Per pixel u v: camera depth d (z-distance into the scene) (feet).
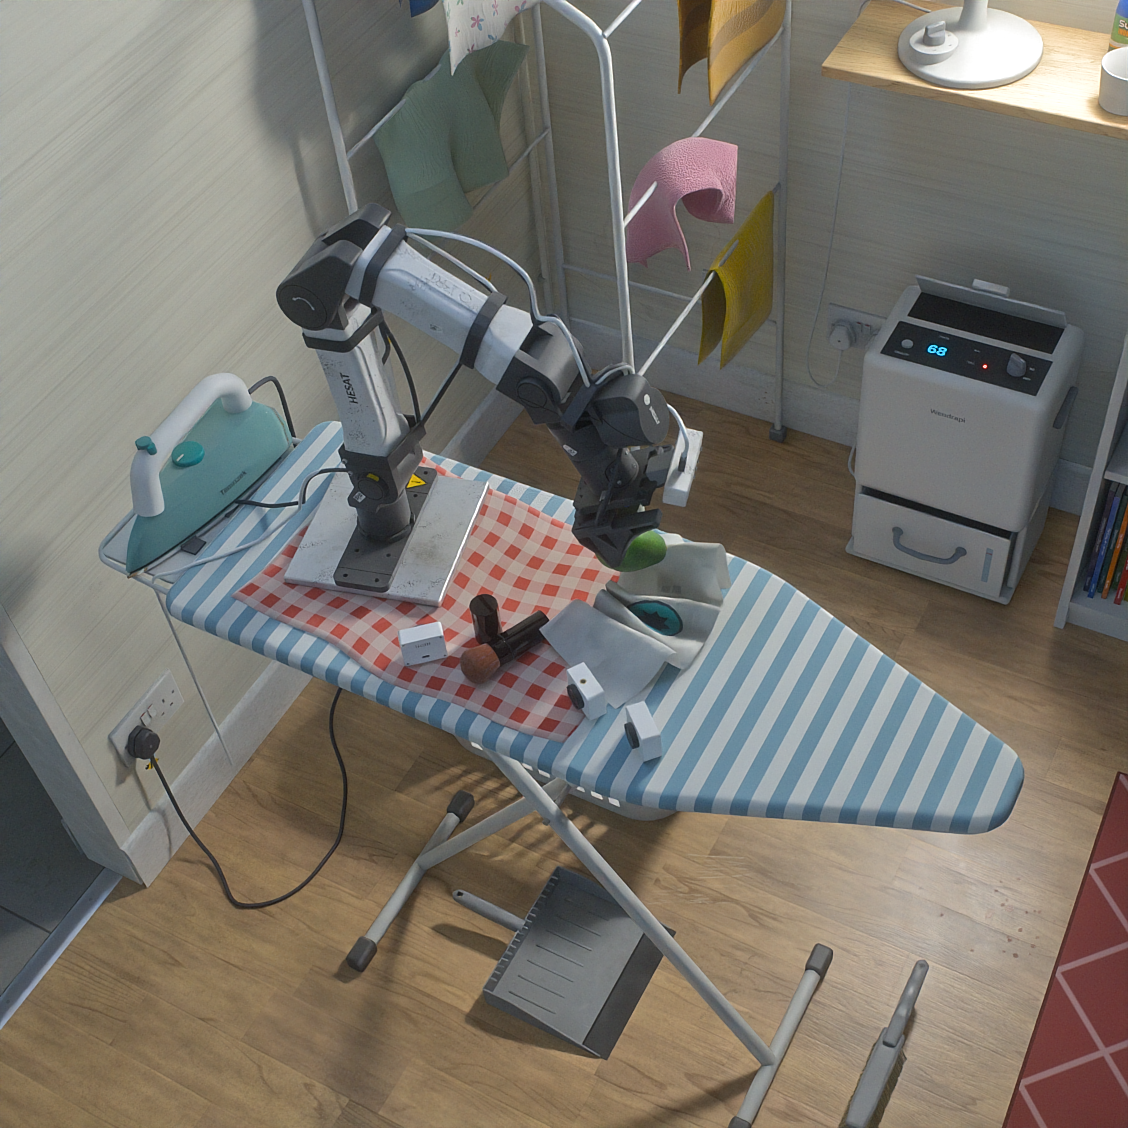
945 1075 7.521
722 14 7.173
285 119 7.523
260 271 7.737
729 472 10.290
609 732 5.473
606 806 8.612
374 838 8.656
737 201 9.393
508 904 8.319
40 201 6.289
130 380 7.133
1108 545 8.755
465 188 8.653
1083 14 7.522
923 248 8.970
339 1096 7.695
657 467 5.290
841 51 7.615
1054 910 8.042
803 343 9.959
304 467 6.474
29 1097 7.822
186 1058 7.891
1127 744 8.664
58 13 6.056
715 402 10.689
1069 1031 7.594
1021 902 8.087
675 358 10.575
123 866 8.488
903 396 8.475
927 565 9.332
